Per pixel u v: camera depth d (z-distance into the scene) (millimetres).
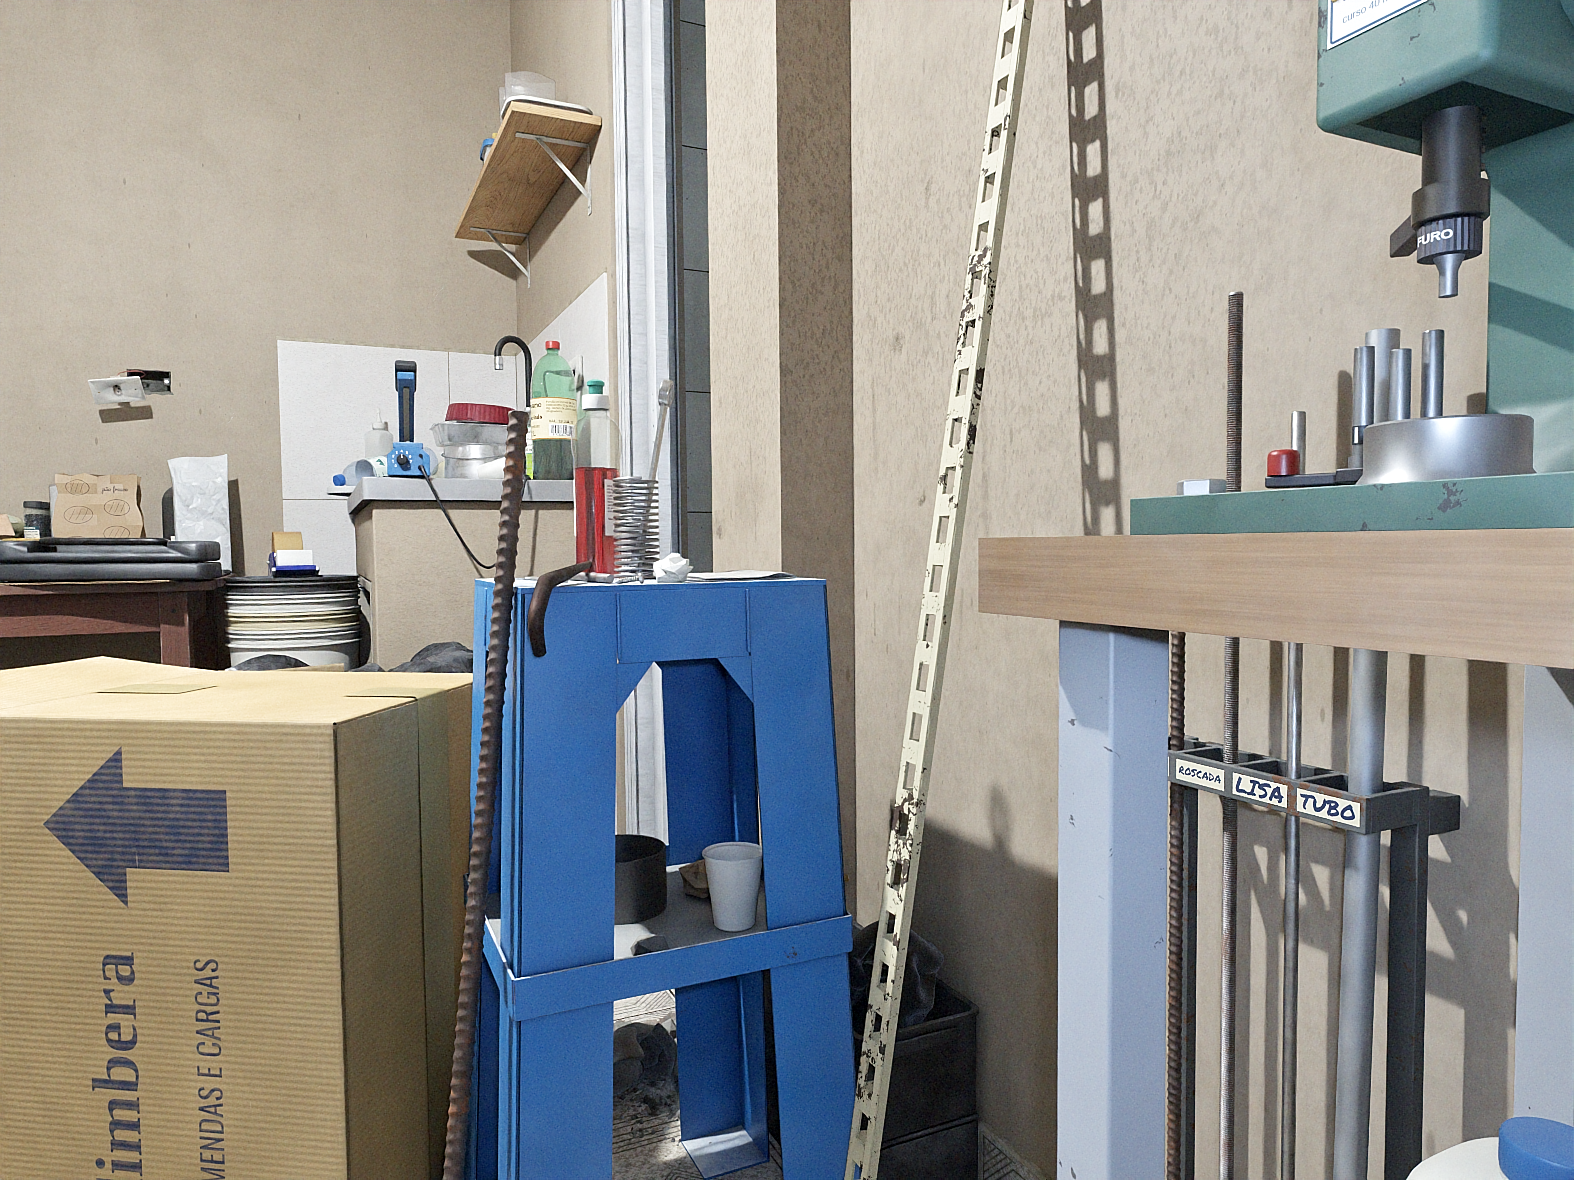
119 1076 1077
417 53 3064
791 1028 1042
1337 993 798
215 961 1052
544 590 881
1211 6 881
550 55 2678
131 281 2773
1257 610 329
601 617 956
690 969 989
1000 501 1172
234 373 2888
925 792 1025
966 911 1258
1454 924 714
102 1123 1083
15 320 2666
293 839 1031
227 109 2855
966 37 1205
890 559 1400
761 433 1495
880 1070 972
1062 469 1073
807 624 1050
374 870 1087
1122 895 440
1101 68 1004
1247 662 867
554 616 937
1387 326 745
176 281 2818
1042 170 1088
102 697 1203
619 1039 1500
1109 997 440
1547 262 387
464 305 3151
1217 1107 910
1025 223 1116
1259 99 839
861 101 1435
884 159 1383
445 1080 1238
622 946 1054
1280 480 467
